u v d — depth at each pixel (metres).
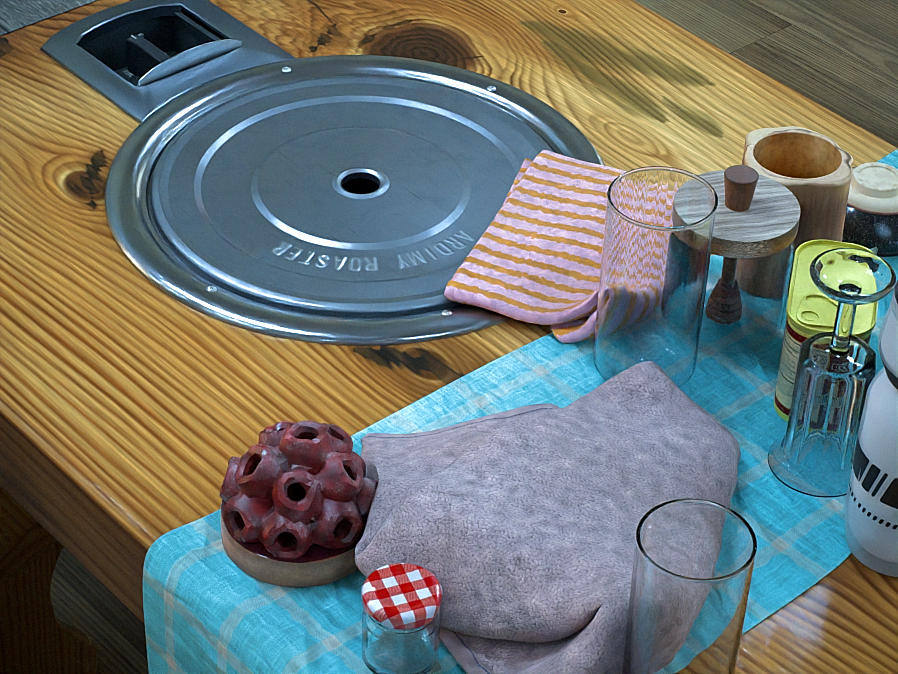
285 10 1.889
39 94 1.770
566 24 1.887
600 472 1.351
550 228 1.626
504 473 1.333
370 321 1.544
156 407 1.473
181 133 1.723
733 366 1.528
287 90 1.779
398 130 1.742
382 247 1.618
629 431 1.404
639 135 1.755
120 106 1.757
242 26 1.858
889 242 1.629
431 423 1.469
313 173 1.686
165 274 1.578
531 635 1.264
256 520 1.328
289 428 1.339
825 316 1.442
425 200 1.664
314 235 1.623
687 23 3.335
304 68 1.805
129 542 1.395
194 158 1.697
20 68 1.800
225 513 1.341
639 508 1.335
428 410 1.479
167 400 1.479
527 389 1.500
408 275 1.594
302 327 1.536
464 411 1.479
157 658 1.411
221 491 1.357
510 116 1.759
